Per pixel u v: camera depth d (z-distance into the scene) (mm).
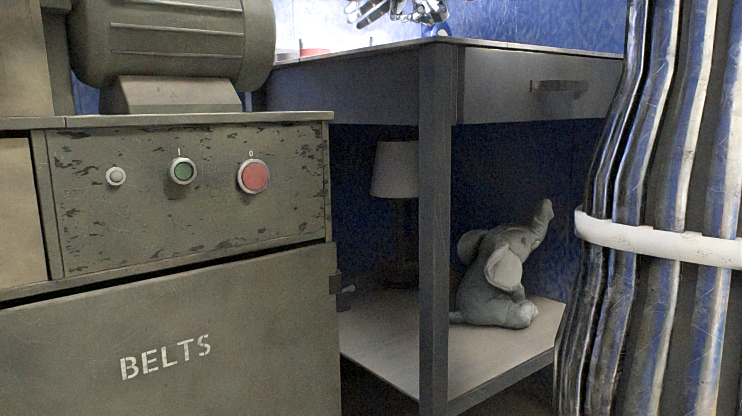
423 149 764
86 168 539
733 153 479
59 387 538
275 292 686
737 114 481
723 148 485
